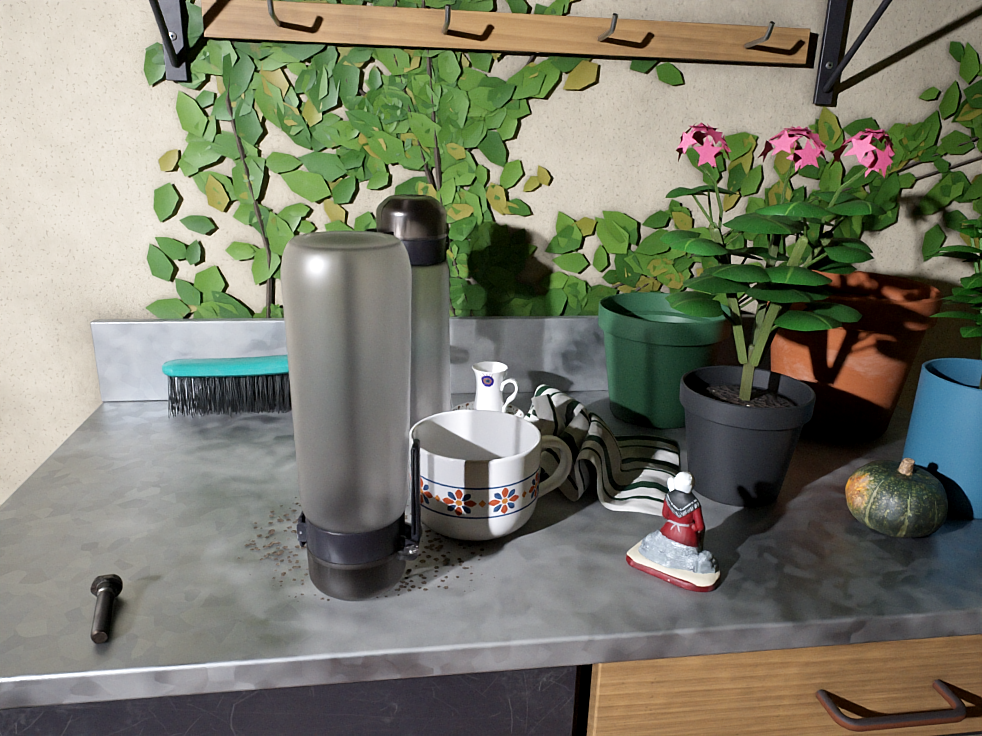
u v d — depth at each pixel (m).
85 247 0.782
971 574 0.547
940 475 0.632
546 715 0.507
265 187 0.788
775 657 0.509
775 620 0.490
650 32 0.779
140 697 0.436
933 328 0.957
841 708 0.533
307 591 0.504
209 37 0.724
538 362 0.875
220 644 0.452
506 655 0.463
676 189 0.608
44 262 0.781
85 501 0.611
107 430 0.746
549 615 0.488
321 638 0.460
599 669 0.492
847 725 0.497
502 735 0.507
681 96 0.820
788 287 0.578
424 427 0.600
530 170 0.822
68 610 0.478
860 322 0.718
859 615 0.497
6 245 0.770
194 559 0.536
